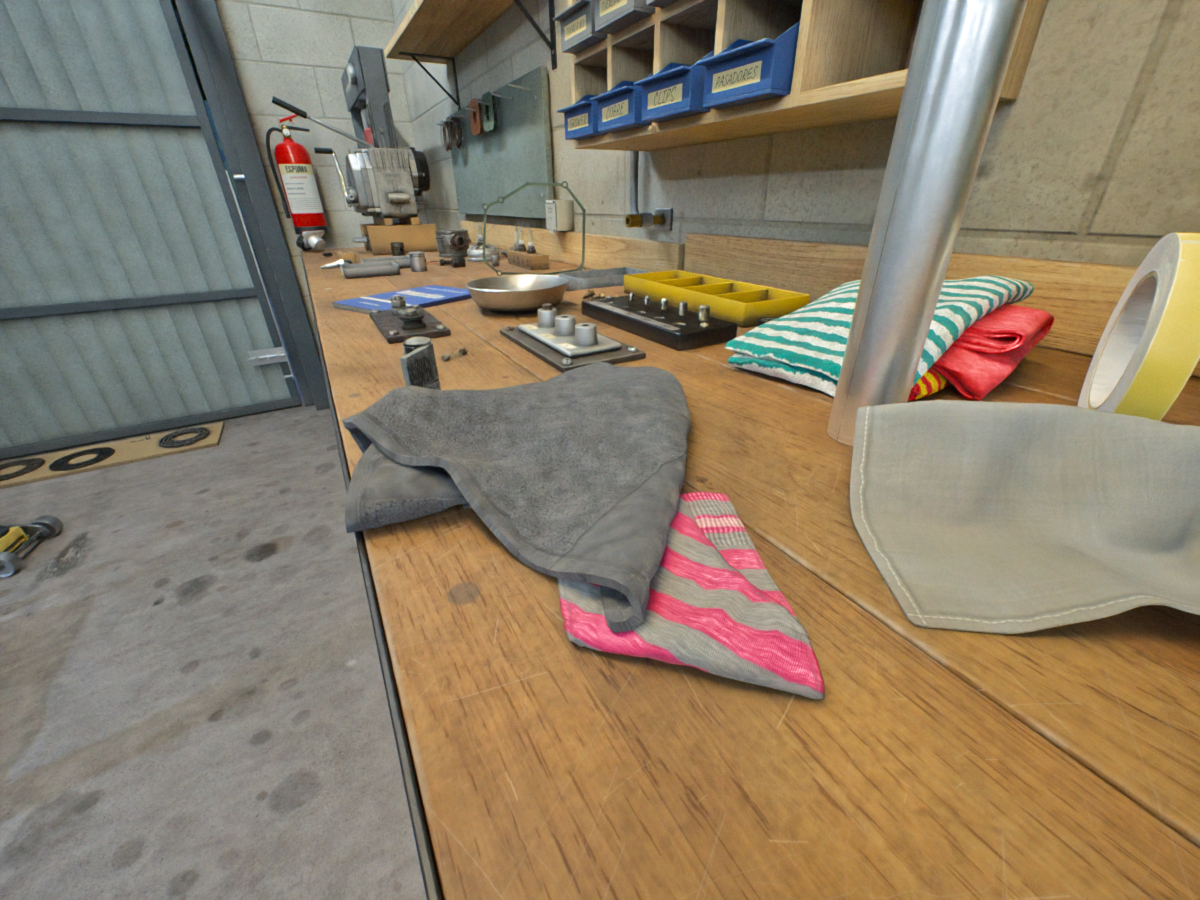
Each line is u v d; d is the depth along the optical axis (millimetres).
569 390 310
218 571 1524
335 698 1128
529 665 162
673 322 523
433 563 209
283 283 2382
